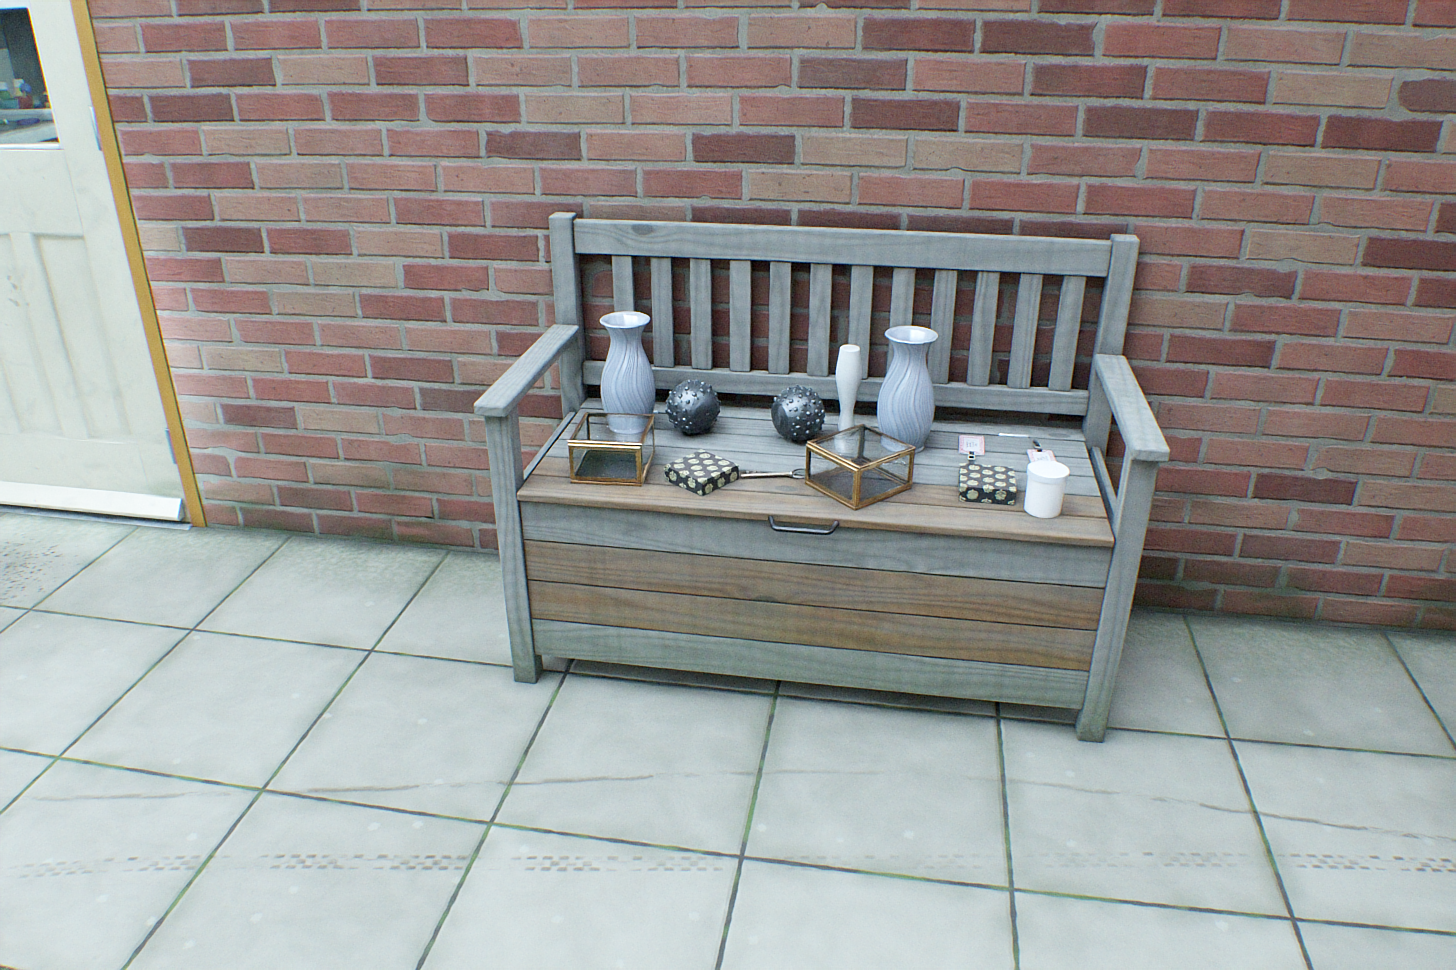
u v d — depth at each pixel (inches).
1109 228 82.92
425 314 96.53
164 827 72.87
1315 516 90.27
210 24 87.96
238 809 74.59
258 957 63.26
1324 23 73.88
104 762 78.79
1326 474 88.47
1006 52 78.62
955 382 89.43
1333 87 75.60
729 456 85.02
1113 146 80.20
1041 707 84.75
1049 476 74.16
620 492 79.47
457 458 102.71
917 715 84.03
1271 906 66.29
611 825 73.51
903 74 80.59
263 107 90.44
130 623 95.61
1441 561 89.99
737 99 83.55
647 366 87.07
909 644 80.18
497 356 97.14
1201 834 72.07
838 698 86.04
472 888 68.39
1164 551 94.19
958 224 84.86
